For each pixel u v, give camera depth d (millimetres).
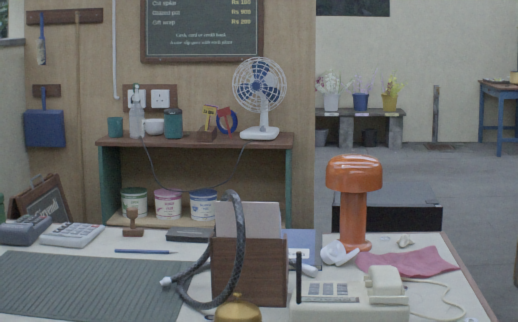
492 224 4481
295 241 1449
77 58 3140
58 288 1153
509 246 4002
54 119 3162
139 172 3252
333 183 1385
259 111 3020
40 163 3284
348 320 990
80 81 3224
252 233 1110
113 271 1262
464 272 1275
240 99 2973
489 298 3214
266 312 1105
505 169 6208
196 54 3180
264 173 3236
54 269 1250
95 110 3241
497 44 7563
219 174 3242
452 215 4733
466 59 7595
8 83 3028
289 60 3187
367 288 1114
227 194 1109
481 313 1076
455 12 7530
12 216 2482
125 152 3241
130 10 3174
